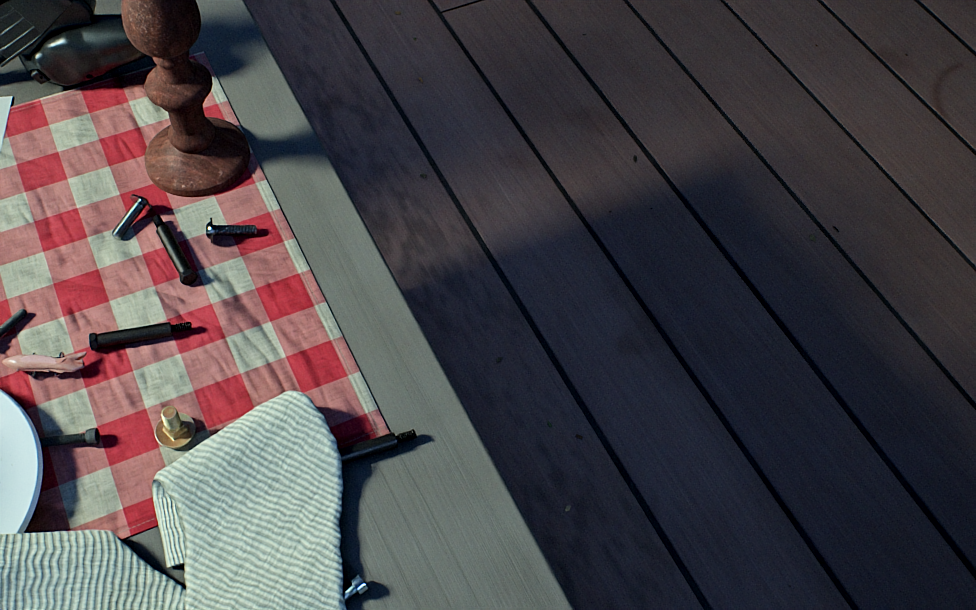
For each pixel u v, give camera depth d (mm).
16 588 609
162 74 764
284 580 629
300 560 637
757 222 1548
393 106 1685
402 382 722
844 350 1420
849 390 1383
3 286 766
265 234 795
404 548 653
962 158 1625
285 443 672
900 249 1521
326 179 829
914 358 1413
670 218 1552
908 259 1510
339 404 711
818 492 1299
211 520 651
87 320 749
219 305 757
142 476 679
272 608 619
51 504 668
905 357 1413
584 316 1450
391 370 727
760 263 1504
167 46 727
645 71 1734
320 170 835
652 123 1665
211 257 782
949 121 1671
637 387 1385
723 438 1342
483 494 674
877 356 1414
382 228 1539
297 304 758
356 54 1755
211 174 815
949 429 1351
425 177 1597
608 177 1599
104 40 847
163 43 724
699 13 1819
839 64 1746
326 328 746
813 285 1482
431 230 1537
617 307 1459
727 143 1640
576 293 1473
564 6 1828
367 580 641
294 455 671
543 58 1751
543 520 1276
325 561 636
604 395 1378
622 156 1624
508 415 1360
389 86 1711
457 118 1669
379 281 772
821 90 1710
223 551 642
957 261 1508
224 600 622
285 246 789
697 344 1424
